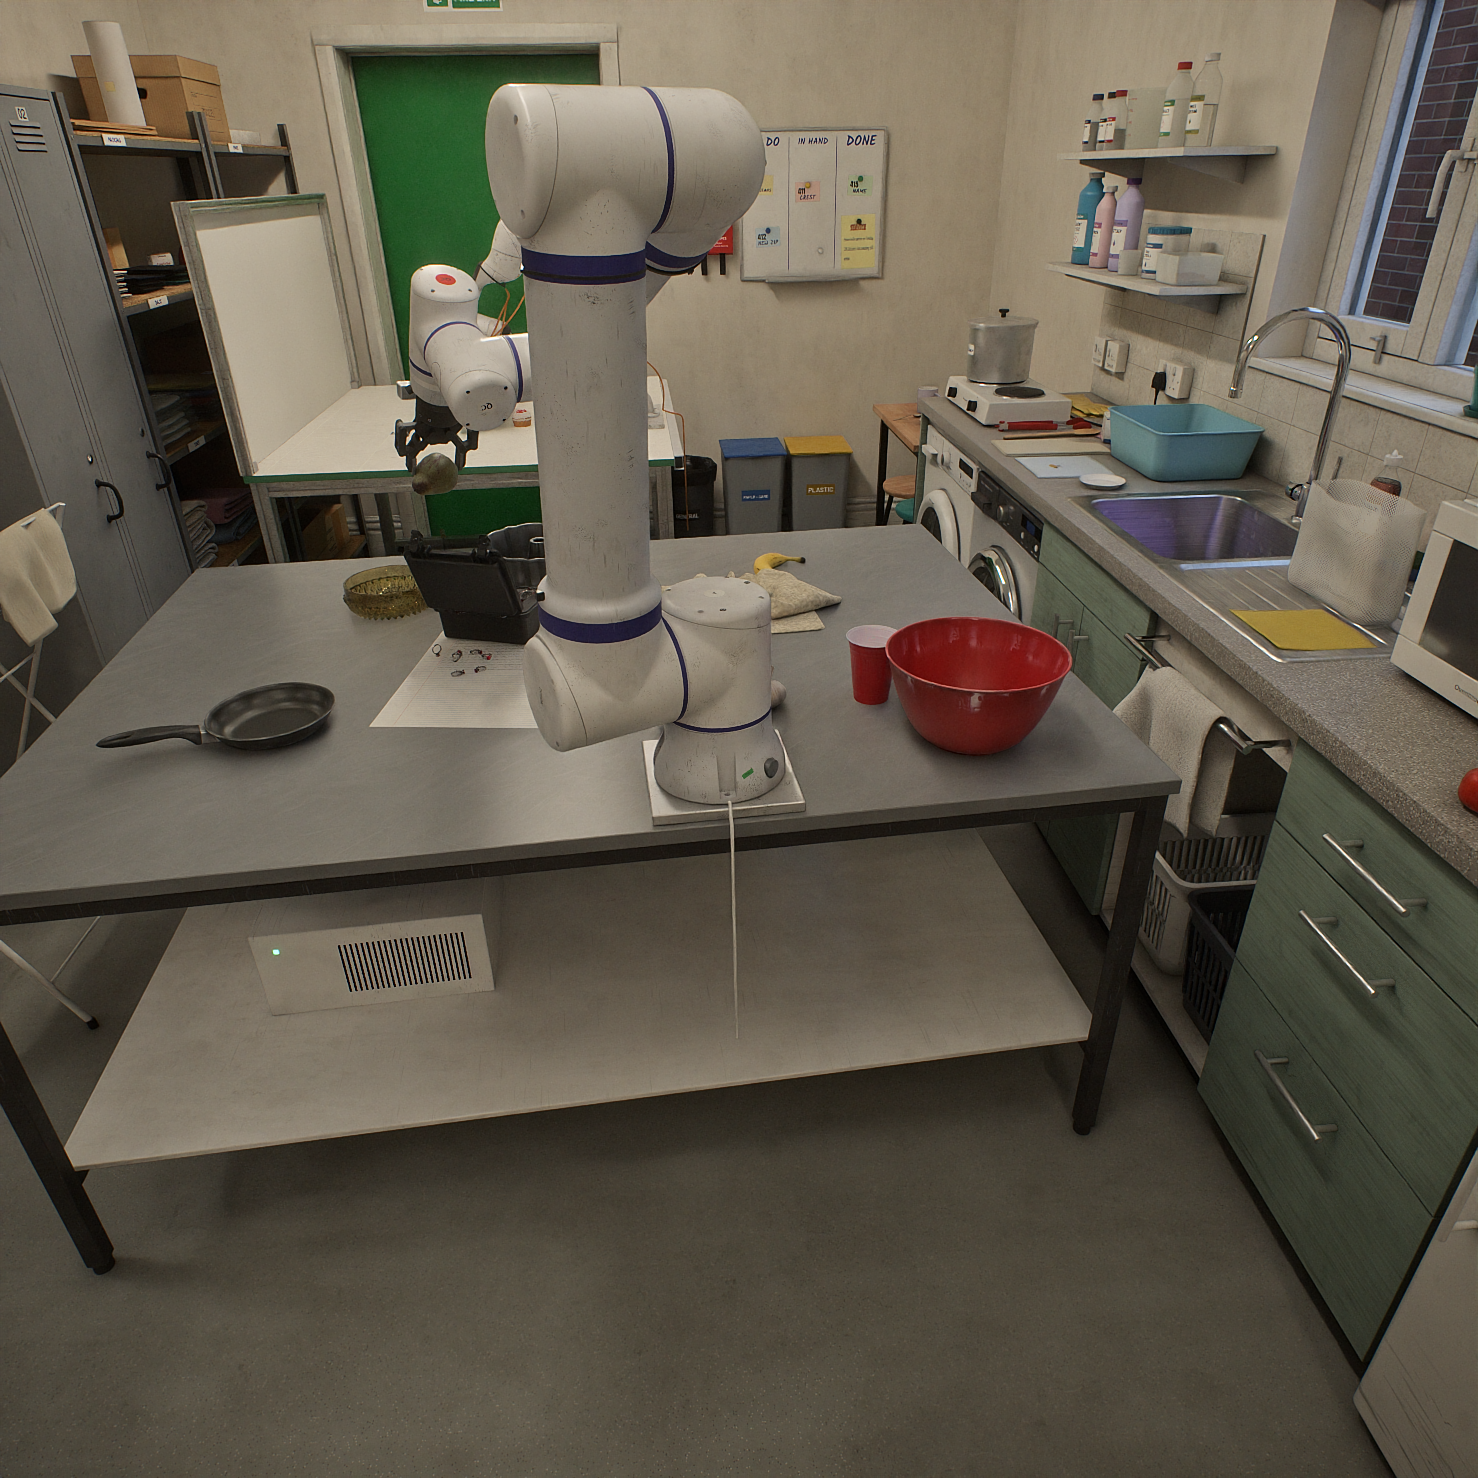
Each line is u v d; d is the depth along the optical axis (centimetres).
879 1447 145.3
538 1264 170.6
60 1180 158.9
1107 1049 180.9
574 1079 176.1
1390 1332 136.4
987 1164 186.3
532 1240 174.4
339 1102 172.6
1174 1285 165.7
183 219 259.8
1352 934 141.7
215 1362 157.2
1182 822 173.8
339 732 169.9
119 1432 148.7
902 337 463.0
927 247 445.7
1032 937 206.8
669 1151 189.9
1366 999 139.5
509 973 199.8
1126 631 206.5
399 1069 178.7
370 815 147.6
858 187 431.0
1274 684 153.9
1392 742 138.0
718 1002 191.9
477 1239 174.8
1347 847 138.4
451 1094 173.7
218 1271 170.4
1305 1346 156.8
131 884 134.5
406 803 150.3
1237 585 191.4
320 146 409.0
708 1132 193.5
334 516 457.5
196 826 145.8
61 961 239.0
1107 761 157.7
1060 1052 209.6
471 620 199.7
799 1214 178.0
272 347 322.2
